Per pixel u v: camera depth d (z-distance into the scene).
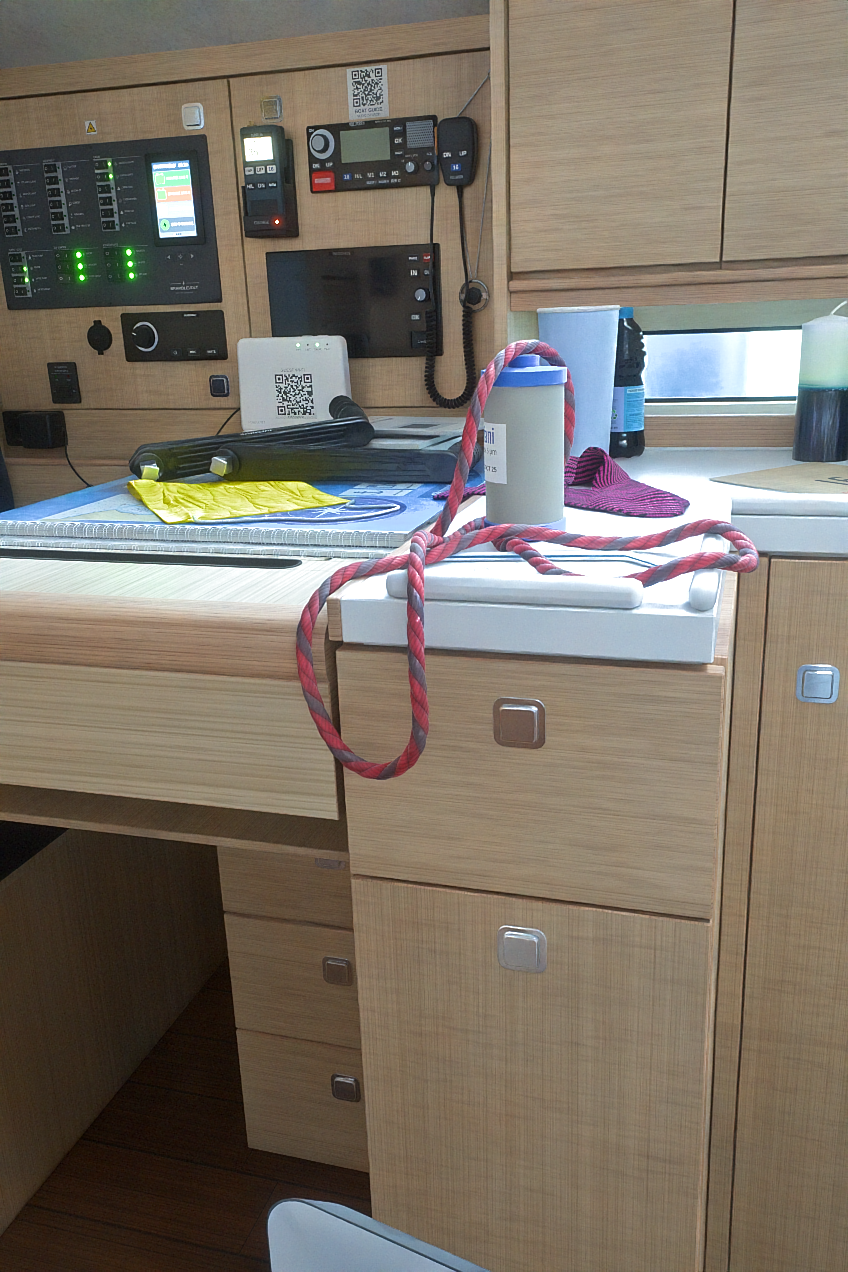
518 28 1.277
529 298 1.370
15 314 1.726
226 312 1.620
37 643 0.767
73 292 1.681
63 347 1.719
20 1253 1.133
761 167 1.246
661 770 0.656
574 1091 0.749
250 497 1.095
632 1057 0.726
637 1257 0.777
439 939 0.743
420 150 1.456
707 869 0.668
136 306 1.660
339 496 1.087
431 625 0.670
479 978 0.743
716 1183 1.097
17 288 1.704
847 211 1.234
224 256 1.594
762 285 1.287
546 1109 0.761
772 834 0.964
